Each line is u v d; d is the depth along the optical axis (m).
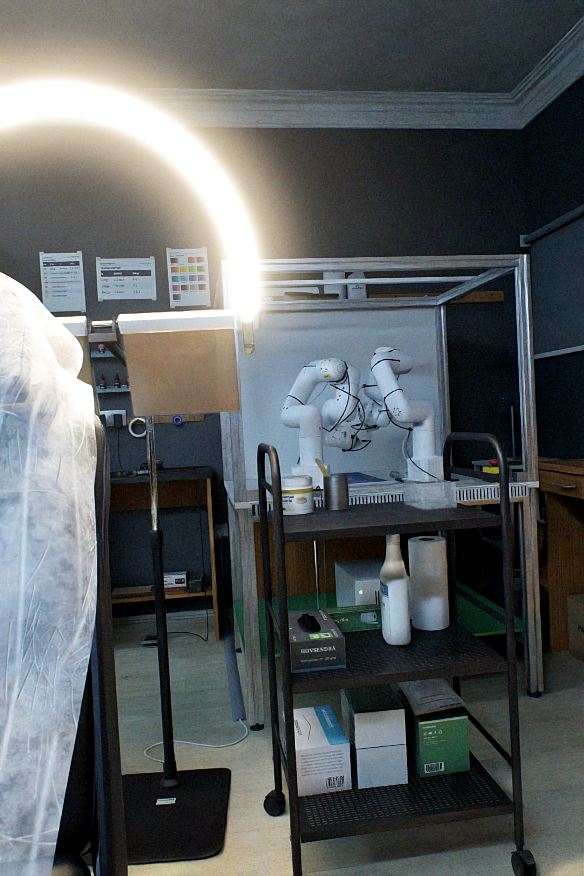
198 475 3.226
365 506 1.787
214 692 2.659
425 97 3.702
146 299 3.623
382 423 2.620
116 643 3.319
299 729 1.706
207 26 2.958
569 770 1.962
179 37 3.031
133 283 3.611
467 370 3.882
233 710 2.477
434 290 3.843
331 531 1.460
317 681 1.464
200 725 2.377
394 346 3.223
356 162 3.763
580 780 1.908
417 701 1.705
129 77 3.357
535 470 2.426
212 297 3.671
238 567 3.083
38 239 3.539
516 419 3.930
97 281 3.585
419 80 3.544
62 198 3.551
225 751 2.182
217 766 2.090
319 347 3.171
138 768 2.103
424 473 2.356
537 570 2.447
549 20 3.051
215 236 3.665
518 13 2.983
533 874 1.508
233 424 2.266
